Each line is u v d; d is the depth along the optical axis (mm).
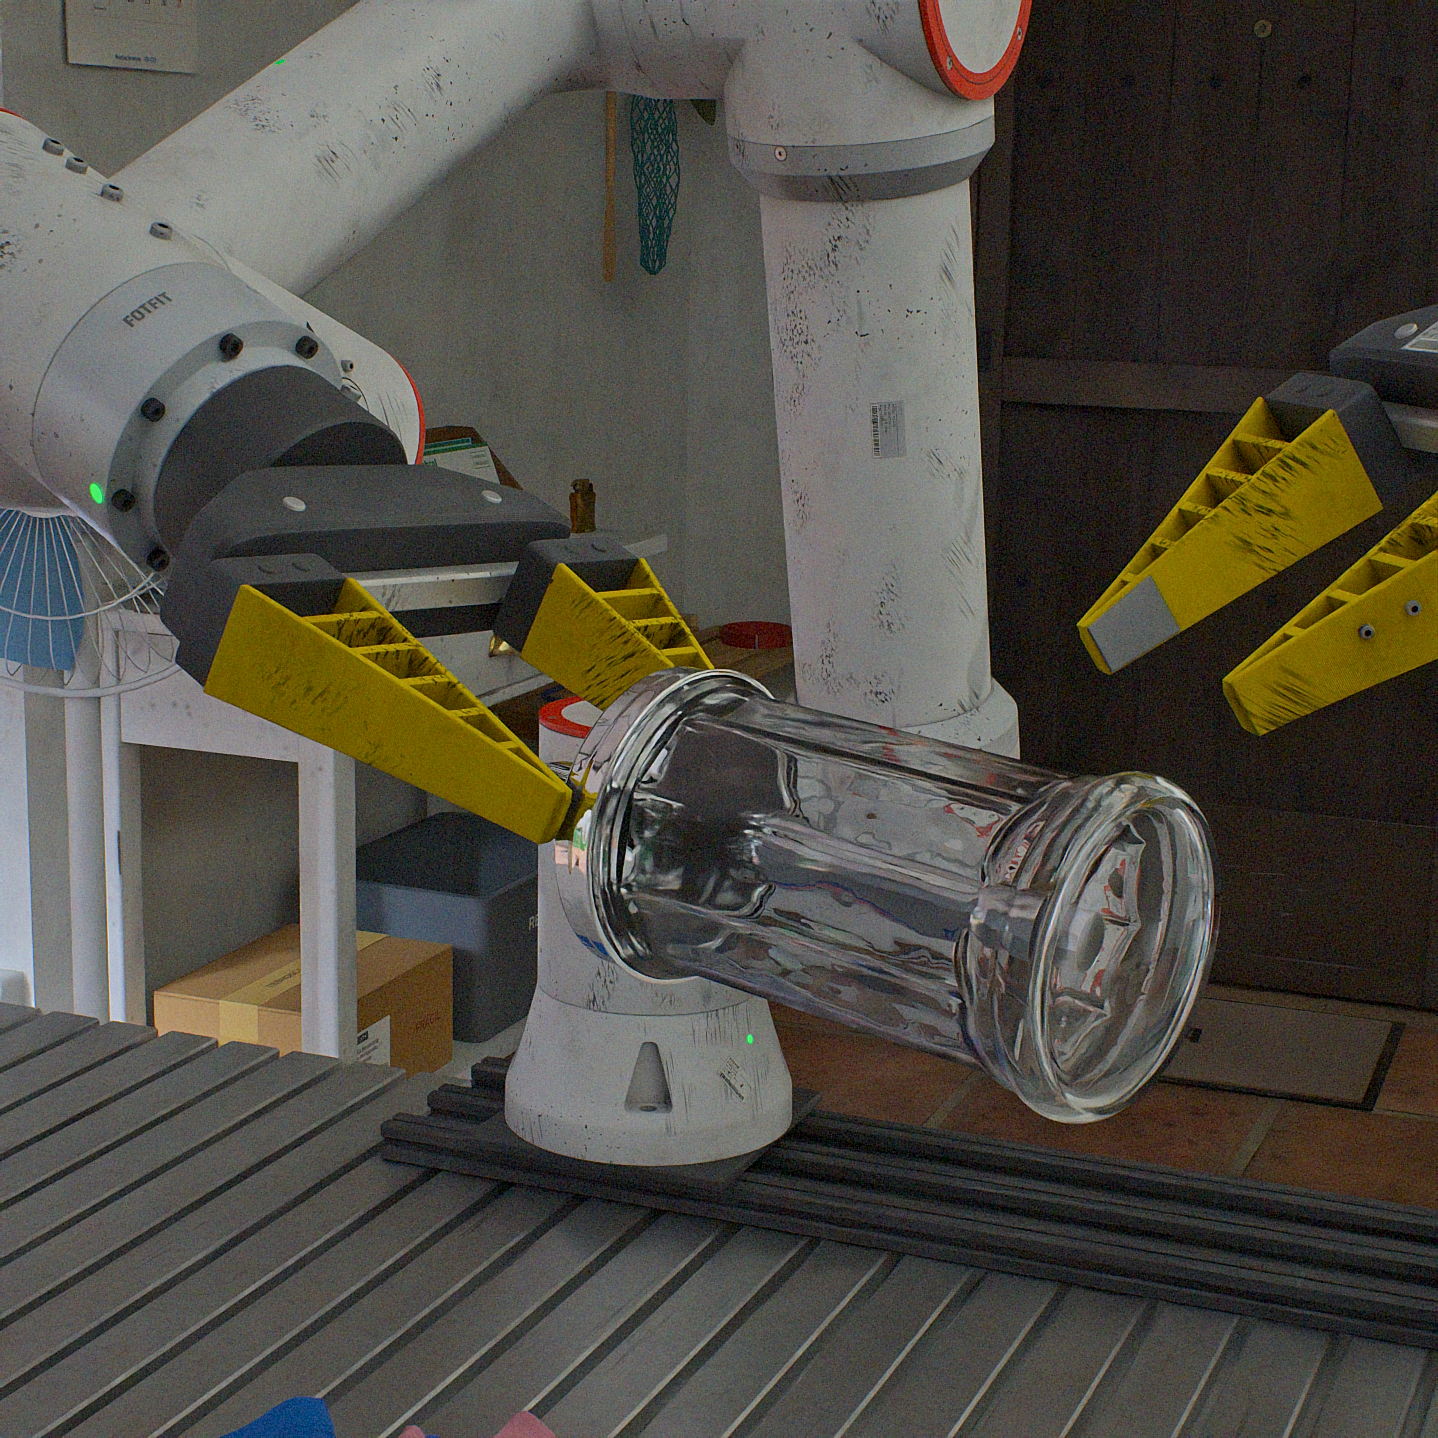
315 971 2753
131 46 2801
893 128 1068
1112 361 4080
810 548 1165
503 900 3169
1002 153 4077
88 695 2371
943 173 1088
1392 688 4101
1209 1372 1132
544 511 708
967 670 1185
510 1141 1310
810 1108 1375
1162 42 3964
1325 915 4113
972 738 1185
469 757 597
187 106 2924
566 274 3870
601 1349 1150
